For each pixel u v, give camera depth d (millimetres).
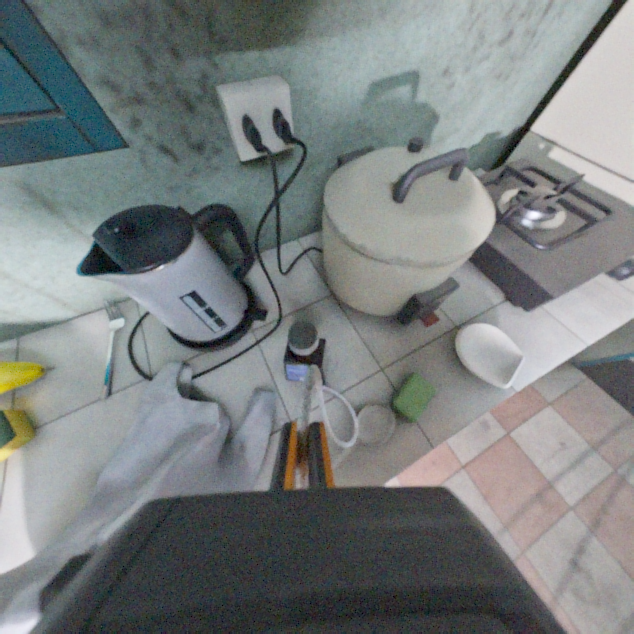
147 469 349
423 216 286
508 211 459
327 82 351
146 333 454
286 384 411
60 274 393
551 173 569
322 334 457
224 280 363
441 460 1043
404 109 446
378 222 292
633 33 470
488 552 53
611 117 518
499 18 408
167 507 61
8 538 323
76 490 343
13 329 436
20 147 270
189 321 354
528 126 685
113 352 431
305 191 482
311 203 515
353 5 304
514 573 52
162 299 302
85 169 305
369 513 60
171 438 361
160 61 265
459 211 291
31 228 330
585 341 460
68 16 226
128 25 241
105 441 370
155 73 269
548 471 1038
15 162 277
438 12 356
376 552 52
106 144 294
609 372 1246
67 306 445
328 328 464
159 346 442
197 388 407
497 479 1018
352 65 351
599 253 453
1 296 383
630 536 956
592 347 1157
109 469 342
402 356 439
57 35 230
